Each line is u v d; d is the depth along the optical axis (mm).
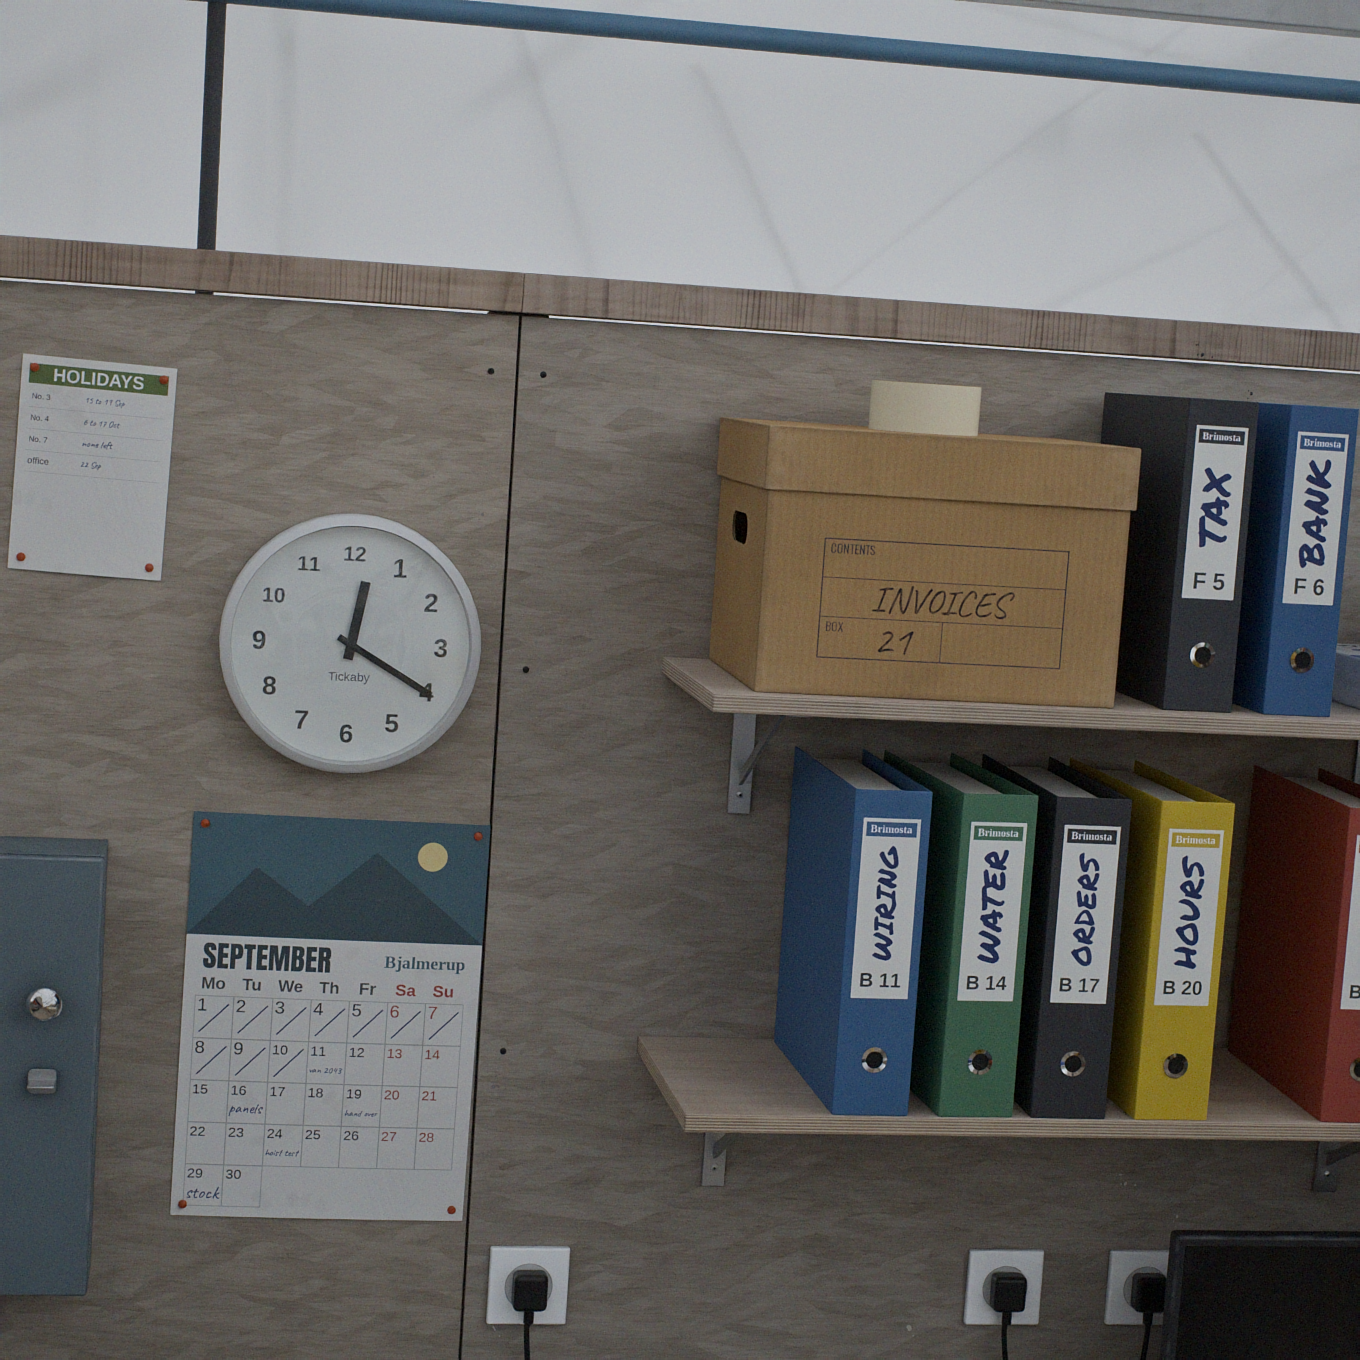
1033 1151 2891
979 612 2520
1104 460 2515
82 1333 2735
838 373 2744
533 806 2747
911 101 3127
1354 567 2869
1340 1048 2626
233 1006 2716
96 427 2619
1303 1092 2679
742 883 2796
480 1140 2782
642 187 3085
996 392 2776
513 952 2762
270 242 3021
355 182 3028
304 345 2647
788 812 2795
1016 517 2513
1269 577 2586
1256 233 3219
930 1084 2588
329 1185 2756
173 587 2655
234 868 2698
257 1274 2759
